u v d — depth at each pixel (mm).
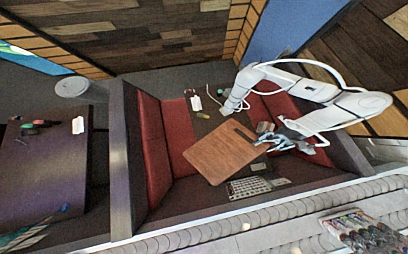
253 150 413
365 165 649
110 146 655
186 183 1021
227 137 437
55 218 788
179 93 1948
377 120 586
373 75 565
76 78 1409
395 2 453
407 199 609
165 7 1144
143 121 875
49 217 779
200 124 1037
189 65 2157
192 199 757
